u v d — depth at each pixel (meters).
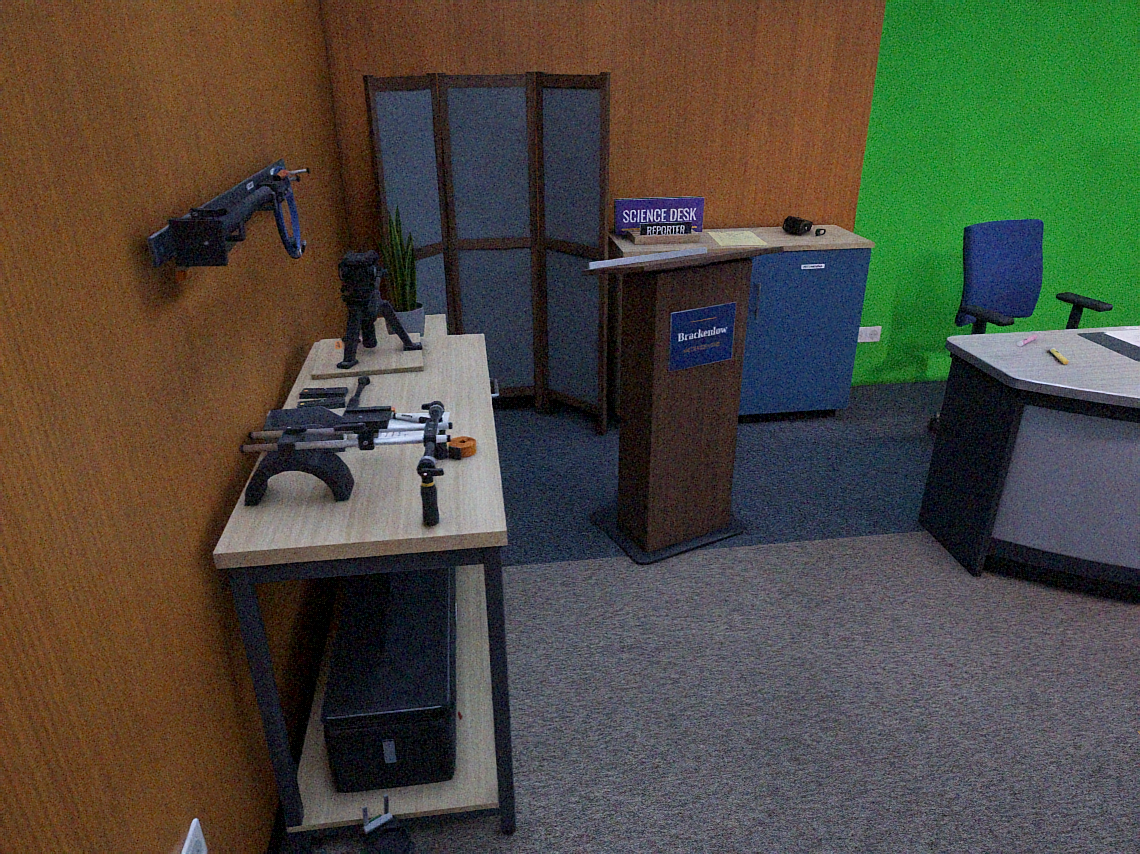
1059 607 2.636
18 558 0.906
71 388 1.051
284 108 2.474
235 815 1.588
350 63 3.410
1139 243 4.273
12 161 0.947
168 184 1.448
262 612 1.872
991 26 3.697
